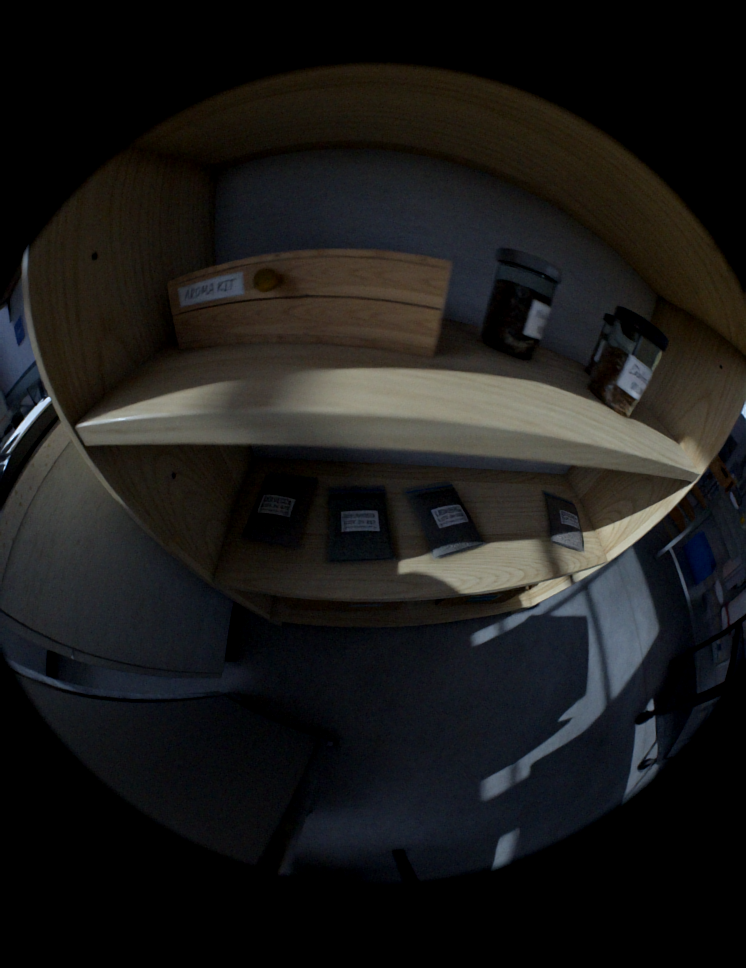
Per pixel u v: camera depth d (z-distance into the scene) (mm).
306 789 154
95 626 152
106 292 84
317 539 451
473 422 123
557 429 133
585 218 129
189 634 422
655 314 216
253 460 575
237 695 538
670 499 263
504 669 679
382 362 165
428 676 679
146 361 177
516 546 471
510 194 160
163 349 201
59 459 135
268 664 653
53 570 101
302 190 177
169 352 189
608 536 455
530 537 489
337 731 510
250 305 161
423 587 404
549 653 699
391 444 133
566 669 626
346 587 393
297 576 396
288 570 401
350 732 511
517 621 823
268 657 672
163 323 191
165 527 248
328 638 761
